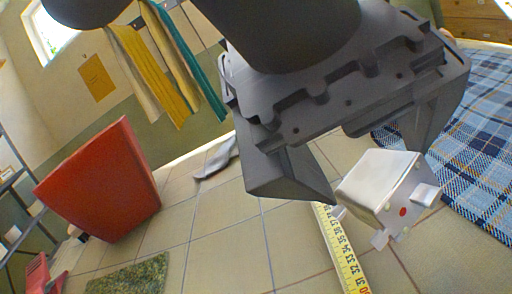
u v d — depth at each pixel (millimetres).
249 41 73
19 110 1572
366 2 76
